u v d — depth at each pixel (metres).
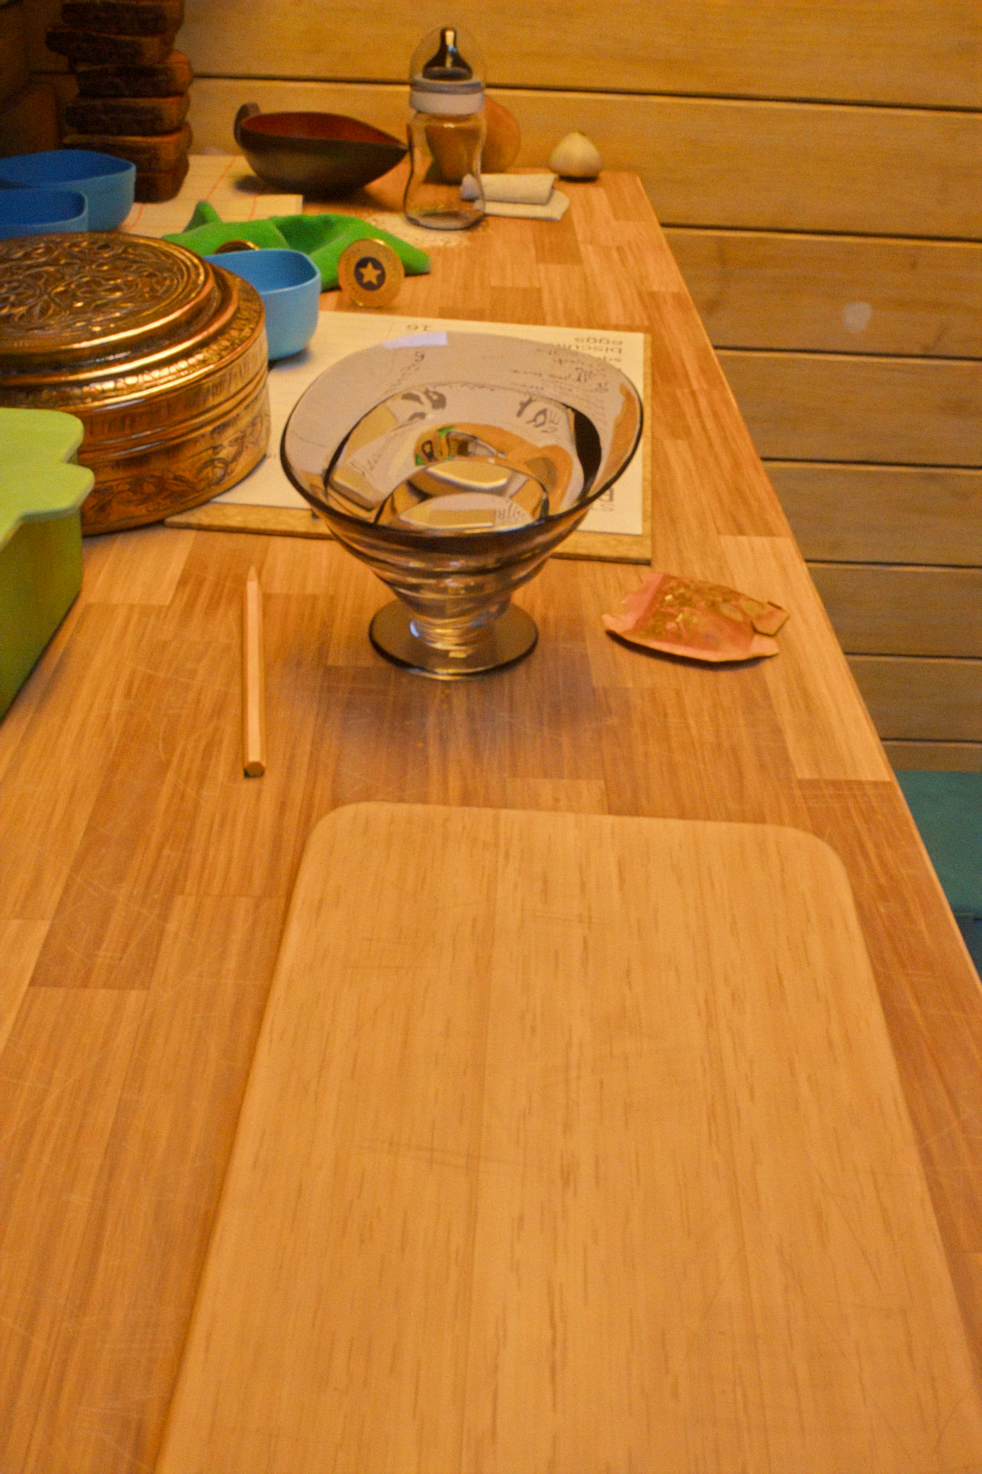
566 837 0.420
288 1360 0.276
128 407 0.577
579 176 1.206
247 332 0.625
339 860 0.407
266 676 0.520
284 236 0.957
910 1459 0.264
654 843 0.419
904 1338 0.286
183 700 0.504
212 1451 0.260
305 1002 0.359
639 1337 0.284
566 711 0.508
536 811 0.431
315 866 0.404
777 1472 0.261
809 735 0.502
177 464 0.607
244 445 0.640
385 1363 0.277
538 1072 0.342
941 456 1.422
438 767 0.476
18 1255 0.312
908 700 1.595
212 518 0.620
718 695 0.522
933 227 1.288
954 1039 0.380
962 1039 0.380
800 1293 0.294
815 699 0.522
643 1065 0.346
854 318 1.338
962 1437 0.268
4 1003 0.377
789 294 1.325
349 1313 0.286
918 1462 0.263
